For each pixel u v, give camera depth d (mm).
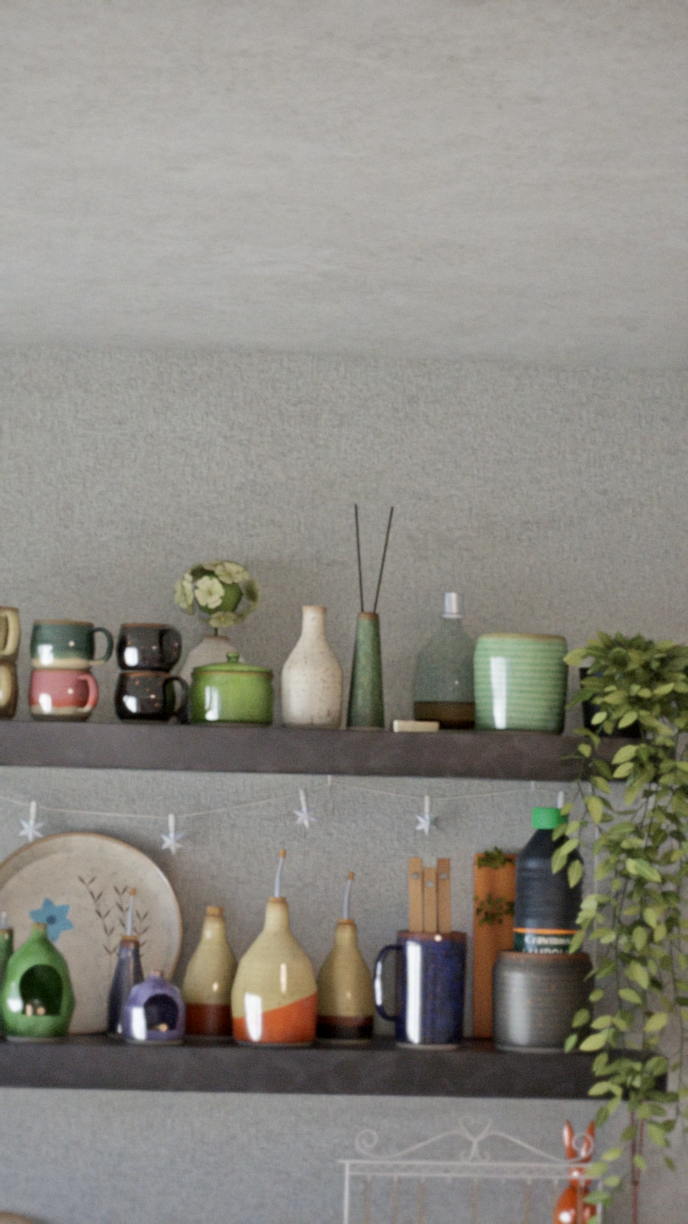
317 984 3616
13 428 3771
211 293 3363
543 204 2820
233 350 3782
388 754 3522
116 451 3779
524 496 3815
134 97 2435
